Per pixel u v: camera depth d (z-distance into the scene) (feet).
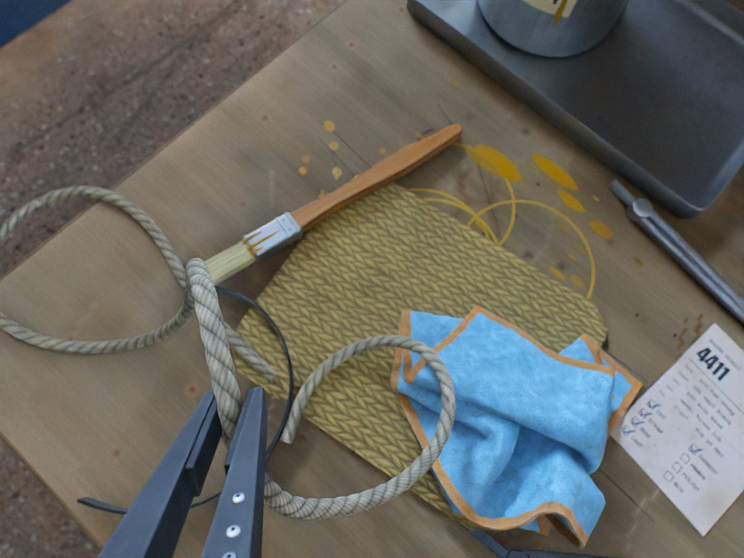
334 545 0.947
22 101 4.352
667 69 1.316
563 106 1.262
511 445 0.891
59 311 1.044
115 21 4.653
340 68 1.263
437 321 1.045
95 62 4.511
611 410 1.043
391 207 1.143
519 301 1.096
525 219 1.171
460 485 0.878
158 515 0.367
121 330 1.040
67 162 4.210
